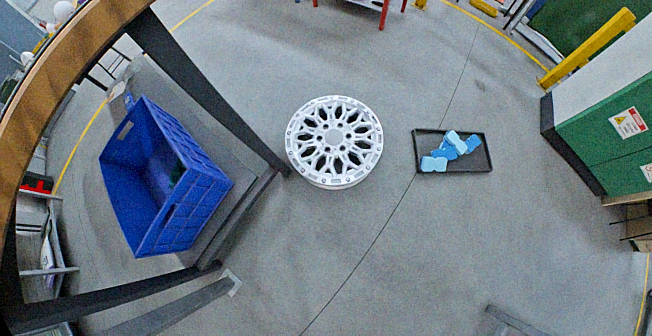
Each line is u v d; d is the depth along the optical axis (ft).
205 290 1.768
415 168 3.048
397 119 3.360
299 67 3.806
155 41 0.494
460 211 2.783
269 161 2.146
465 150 2.869
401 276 2.470
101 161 1.485
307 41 4.123
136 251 1.127
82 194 2.713
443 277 2.424
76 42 0.184
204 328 2.045
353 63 3.837
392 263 2.546
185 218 1.658
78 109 3.971
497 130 3.320
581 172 2.797
